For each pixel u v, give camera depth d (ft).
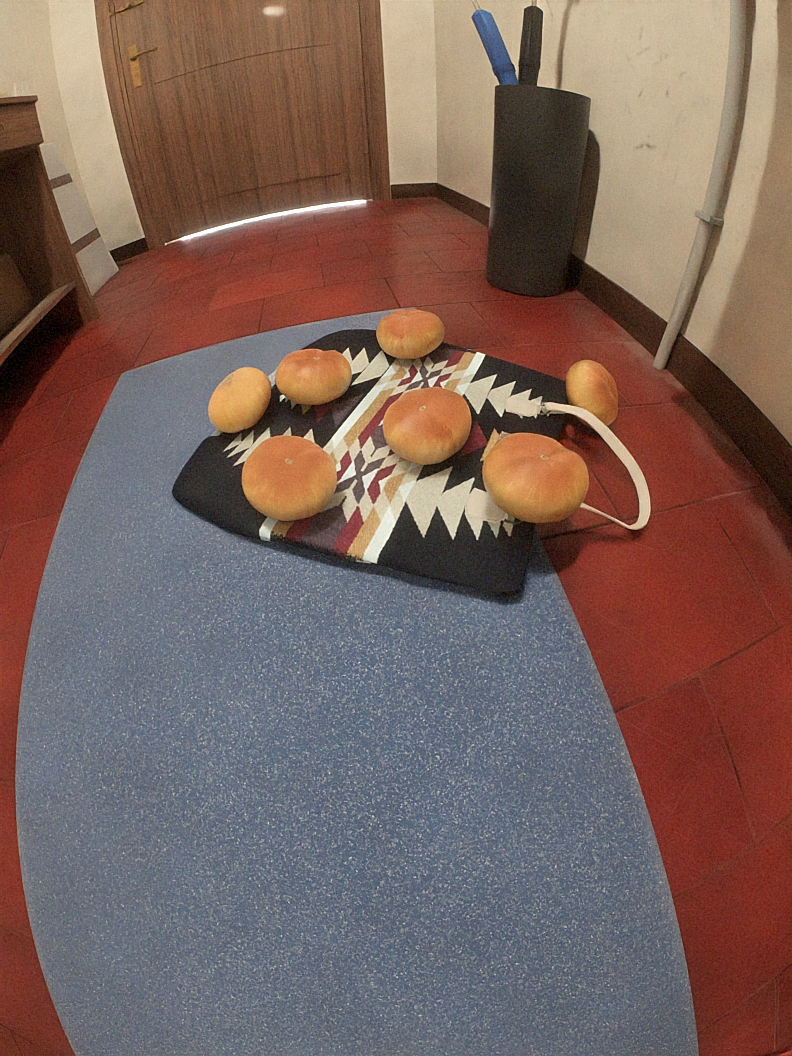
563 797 0.925
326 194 5.038
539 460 1.155
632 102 1.381
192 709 1.101
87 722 1.043
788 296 1.137
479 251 3.382
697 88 0.919
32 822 0.784
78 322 3.138
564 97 1.468
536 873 0.802
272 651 1.221
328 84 3.546
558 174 1.922
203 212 4.742
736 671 1.078
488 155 3.377
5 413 2.335
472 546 1.315
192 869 0.801
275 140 4.118
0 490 1.769
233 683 1.157
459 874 0.820
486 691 1.129
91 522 1.564
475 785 0.969
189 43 2.392
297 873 0.823
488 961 0.651
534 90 1.476
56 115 2.317
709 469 1.632
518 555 1.288
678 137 1.259
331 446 1.617
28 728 0.995
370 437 1.636
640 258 2.040
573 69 1.608
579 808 0.900
